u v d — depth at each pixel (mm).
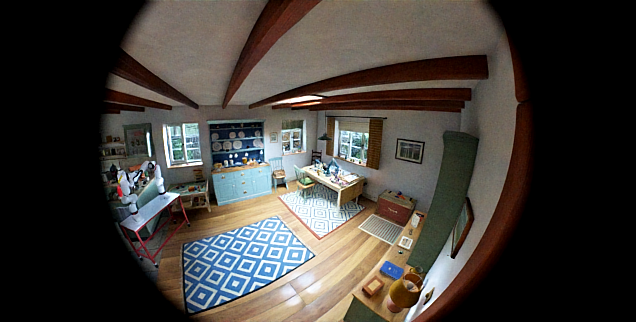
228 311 777
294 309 975
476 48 309
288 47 575
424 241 835
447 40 343
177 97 1128
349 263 1671
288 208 3099
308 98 2418
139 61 355
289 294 1168
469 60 378
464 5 169
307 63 782
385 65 722
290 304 1034
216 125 2924
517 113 152
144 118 1841
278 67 841
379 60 666
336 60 724
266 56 659
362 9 308
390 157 3047
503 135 255
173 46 370
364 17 344
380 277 848
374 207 3134
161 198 1509
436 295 314
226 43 469
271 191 3726
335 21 381
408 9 266
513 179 146
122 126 1342
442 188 773
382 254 1766
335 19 370
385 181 3164
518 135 147
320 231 2396
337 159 4419
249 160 3578
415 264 858
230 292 1022
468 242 318
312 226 2532
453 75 454
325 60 731
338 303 1061
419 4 234
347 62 743
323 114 4792
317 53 643
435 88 984
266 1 277
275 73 966
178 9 206
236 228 2228
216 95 1712
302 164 4882
